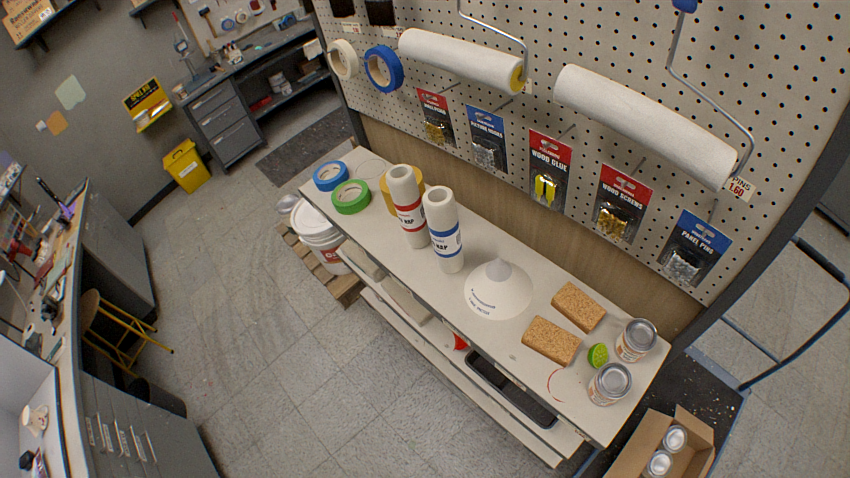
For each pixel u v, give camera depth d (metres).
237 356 1.749
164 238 2.542
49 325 0.941
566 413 0.593
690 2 0.200
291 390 1.592
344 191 1.042
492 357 0.691
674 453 0.974
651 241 0.529
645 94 0.374
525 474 1.210
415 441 1.373
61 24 1.283
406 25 0.620
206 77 2.346
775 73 0.208
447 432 1.377
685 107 0.337
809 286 1.296
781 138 0.245
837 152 0.181
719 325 1.370
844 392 0.865
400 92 0.814
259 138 2.875
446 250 0.748
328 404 1.527
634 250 0.576
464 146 0.780
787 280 1.372
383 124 1.059
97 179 2.278
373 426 1.438
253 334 1.821
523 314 0.735
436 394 1.489
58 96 1.597
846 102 0.148
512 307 0.728
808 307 1.231
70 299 1.005
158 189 2.864
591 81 0.348
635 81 0.372
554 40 0.423
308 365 1.664
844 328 1.054
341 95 1.045
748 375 1.173
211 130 2.491
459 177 0.945
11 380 0.595
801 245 0.609
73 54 1.522
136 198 2.709
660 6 0.271
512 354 0.687
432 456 1.323
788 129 0.230
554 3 0.376
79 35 1.474
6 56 1.004
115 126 2.196
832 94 0.159
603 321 0.688
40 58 1.283
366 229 0.957
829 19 0.118
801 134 0.218
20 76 1.202
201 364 1.746
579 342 0.645
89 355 1.462
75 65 1.591
